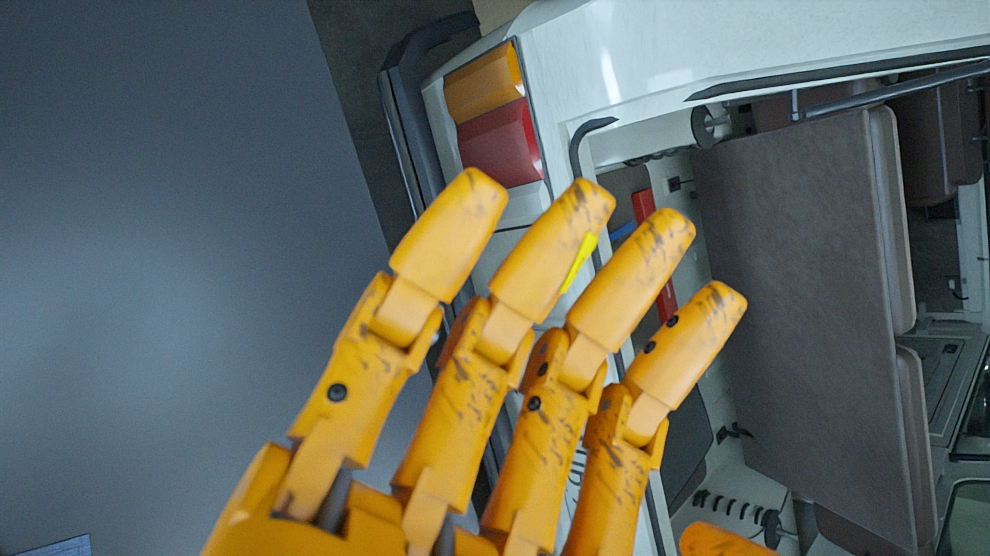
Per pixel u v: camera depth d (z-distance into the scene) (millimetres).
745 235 1337
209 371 462
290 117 513
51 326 393
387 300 97
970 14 703
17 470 379
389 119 921
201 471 456
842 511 1317
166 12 446
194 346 455
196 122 459
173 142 448
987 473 1667
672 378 117
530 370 119
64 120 401
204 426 459
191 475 451
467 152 881
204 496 457
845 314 1143
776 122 1158
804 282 1216
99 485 410
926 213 2608
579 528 108
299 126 519
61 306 397
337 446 84
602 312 113
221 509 466
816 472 1357
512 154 809
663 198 1498
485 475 1586
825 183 1094
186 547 448
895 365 1083
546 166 794
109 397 415
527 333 111
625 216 1367
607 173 1321
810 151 1104
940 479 1744
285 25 512
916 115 1522
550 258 104
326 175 536
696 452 1474
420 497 89
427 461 92
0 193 377
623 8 663
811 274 1192
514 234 895
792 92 745
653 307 1443
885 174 1007
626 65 680
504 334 108
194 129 458
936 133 1491
